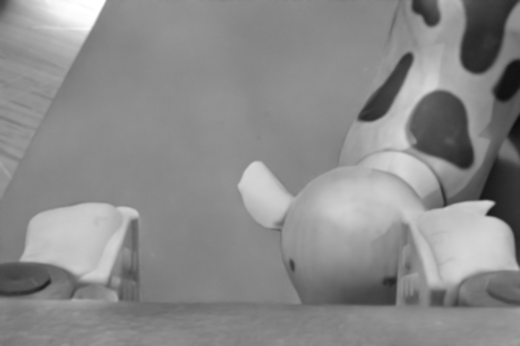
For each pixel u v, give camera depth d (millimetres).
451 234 147
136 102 294
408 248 152
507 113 225
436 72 221
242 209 280
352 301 192
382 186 194
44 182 290
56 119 295
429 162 214
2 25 307
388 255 190
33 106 298
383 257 190
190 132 289
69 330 50
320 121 285
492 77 222
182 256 278
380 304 194
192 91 292
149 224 282
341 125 284
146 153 289
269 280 273
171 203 283
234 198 281
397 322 51
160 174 286
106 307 53
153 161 288
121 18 302
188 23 299
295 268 196
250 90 290
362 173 196
